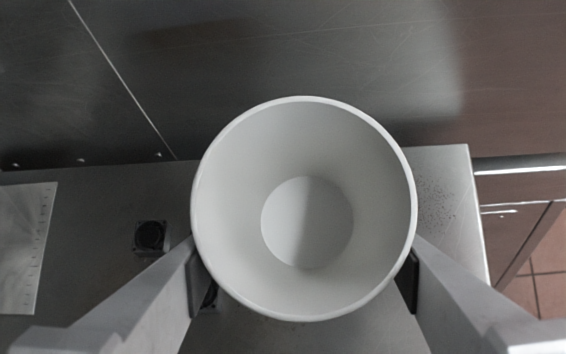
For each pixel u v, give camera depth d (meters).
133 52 0.373
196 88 0.410
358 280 0.180
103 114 0.446
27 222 0.465
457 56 0.360
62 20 0.342
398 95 0.405
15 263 0.439
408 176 0.161
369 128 0.169
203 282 0.172
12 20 0.341
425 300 0.142
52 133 0.479
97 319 0.106
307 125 0.192
